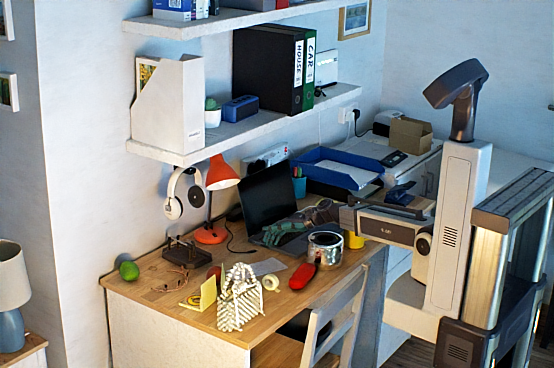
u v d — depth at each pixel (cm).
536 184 207.9
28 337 254.1
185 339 241.8
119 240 264.9
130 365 264.5
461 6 371.7
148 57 246.6
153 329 250.0
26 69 220.0
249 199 288.1
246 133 267.6
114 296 257.2
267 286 254.6
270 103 289.6
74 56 227.3
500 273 192.8
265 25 299.2
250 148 320.3
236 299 226.8
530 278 224.7
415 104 403.9
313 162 351.7
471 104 185.9
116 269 267.0
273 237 275.0
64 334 251.7
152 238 280.0
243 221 306.0
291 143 347.1
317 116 361.2
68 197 239.4
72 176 238.8
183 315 237.7
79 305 254.9
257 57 286.5
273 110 289.8
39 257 245.6
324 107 309.8
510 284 223.2
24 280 237.8
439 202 197.6
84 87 234.0
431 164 375.6
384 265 306.7
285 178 305.8
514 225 189.4
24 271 238.2
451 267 200.4
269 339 277.5
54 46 219.6
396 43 399.4
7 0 214.5
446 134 398.4
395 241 235.7
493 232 189.9
